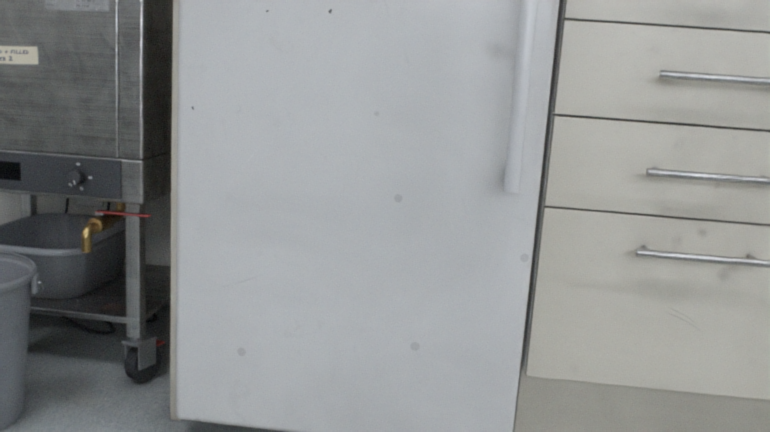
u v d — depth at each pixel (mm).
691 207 1117
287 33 1064
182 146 1115
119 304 1453
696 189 1111
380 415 1162
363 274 1121
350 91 1070
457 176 1076
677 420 1251
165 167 1402
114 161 1302
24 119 1310
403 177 1085
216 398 1189
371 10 1045
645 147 1108
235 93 1090
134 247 1355
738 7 1055
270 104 1087
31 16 1272
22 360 1237
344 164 1092
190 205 1131
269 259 1133
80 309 1410
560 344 1182
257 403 1182
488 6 1025
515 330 1110
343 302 1133
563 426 1276
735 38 1064
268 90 1083
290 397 1174
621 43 1084
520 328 1110
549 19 1019
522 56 975
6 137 1320
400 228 1100
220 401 1189
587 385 1257
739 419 1238
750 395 1162
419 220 1095
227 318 1160
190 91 1097
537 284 1167
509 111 1050
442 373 1137
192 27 1078
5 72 1297
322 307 1138
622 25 1079
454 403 1144
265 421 1187
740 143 1091
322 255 1122
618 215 1132
